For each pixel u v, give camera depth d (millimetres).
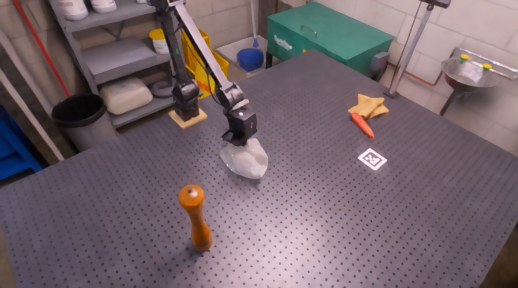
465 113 1919
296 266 890
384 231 981
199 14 2724
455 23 1739
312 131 1312
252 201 1046
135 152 1193
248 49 2991
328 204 1047
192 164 1158
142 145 1222
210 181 1103
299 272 878
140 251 908
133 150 1201
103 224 968
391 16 2025
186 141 1245
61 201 1024
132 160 1163
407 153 1234
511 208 1058
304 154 1213
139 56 2221
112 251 905
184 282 848
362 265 898
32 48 2056
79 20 1843
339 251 927
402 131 1329
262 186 1093
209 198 1050
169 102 2613
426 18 1221
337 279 867
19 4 1829
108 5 1903
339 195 1075
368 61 1946
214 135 1276
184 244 928
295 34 1991
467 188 1115
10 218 973
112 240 930
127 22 2359
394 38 2077
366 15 2170
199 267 884
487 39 1649
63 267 868
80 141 1982
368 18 2168
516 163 1213
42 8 1959
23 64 1953
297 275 871
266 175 1130
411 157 1219
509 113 1723
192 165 1154
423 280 872
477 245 955
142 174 1116
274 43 2223
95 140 2016
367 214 1023
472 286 864
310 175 1137
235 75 2908
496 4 1551
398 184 1119
